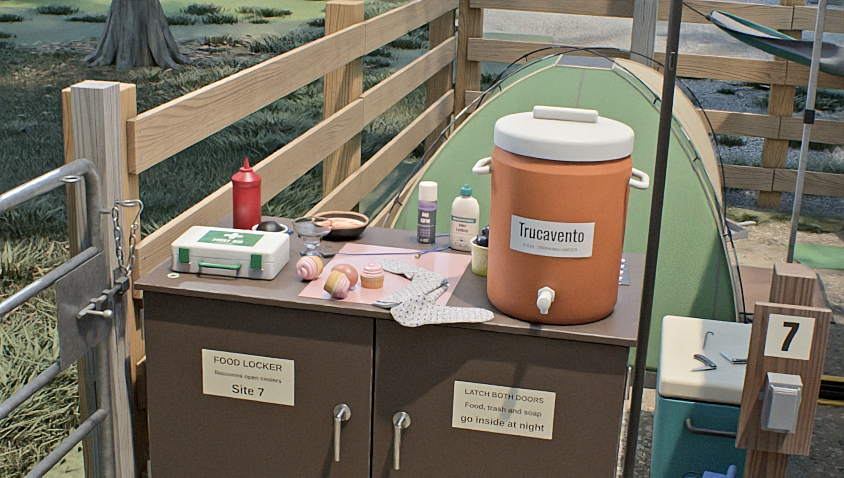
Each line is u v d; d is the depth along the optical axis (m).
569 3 7.040
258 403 2.887
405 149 6.108
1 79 10.253
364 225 3.246
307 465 2.909
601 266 2.652
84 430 2.798
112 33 11.074
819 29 4.568
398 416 2.808
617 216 2.641
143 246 3.017
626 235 4.498
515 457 2.777
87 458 3.137
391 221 5.949
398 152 5.948
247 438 2.925
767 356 2.597
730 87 11.627
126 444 3.029
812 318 2.549
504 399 2.738
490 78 10.998
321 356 2.810
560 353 2.674
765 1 21.710
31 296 2.483
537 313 2.668
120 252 2.886
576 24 16.418
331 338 2.790
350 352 2.790
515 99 4.859
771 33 6.648
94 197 2.735
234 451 2.945
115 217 2.755
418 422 2.806
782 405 2.550
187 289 2.822
